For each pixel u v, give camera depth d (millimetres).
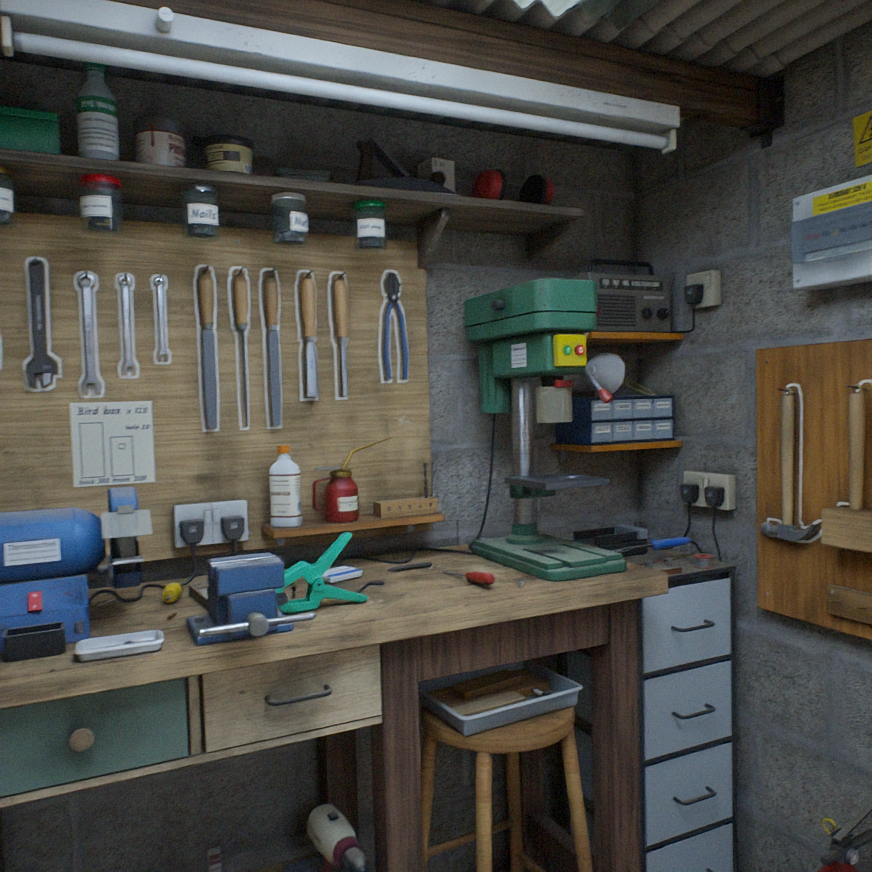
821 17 1451
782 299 1691
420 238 1754
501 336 1662
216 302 1582
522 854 1707
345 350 1675
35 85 1479
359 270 1714
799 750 1703
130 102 1553
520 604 1381
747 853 1854
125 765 1145
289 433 1657
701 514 1941
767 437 1707
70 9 1075
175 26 1136
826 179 1580
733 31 1484
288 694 1250
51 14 1065
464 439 1908
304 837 1760
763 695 1788
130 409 1515
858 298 1528
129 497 1238
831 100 1561
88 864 1561
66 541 1190
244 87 1679
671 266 1997
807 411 1610
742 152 1771
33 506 1447
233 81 1197
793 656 1707
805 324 1640
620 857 1563
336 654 1284
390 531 1767
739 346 1805
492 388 1764
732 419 1835
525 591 1412
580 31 1441
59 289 1455
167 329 1542
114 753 1137
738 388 1814
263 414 1631
